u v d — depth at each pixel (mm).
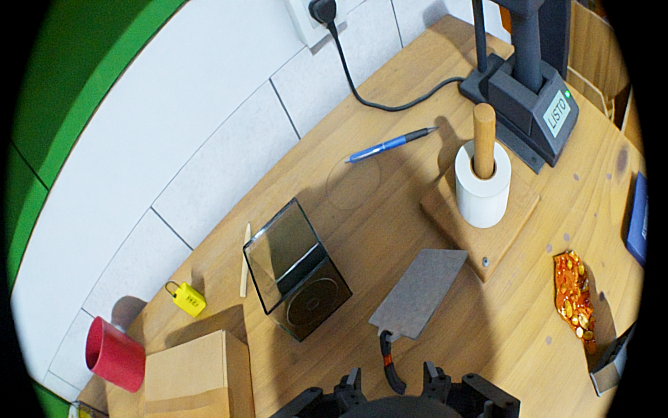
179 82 361
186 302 388
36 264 310
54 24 198
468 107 389
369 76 505
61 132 269
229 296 405
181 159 416
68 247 348
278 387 317
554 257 250
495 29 649
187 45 342
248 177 499
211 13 338
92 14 233
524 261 267
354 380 192
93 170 334
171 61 340
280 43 414
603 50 683
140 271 457
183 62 350
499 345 243
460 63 436
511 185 294
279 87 450
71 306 388
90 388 443
